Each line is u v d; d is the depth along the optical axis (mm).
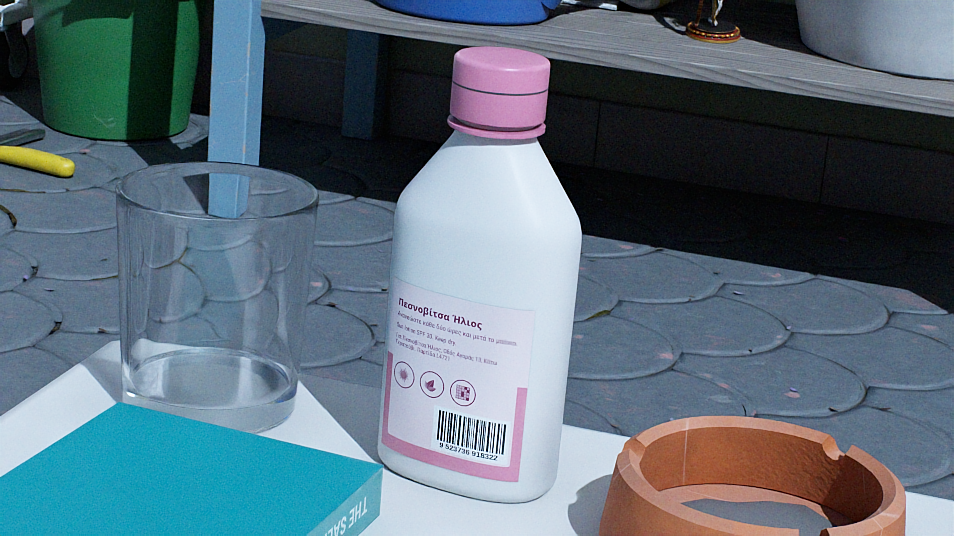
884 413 1973
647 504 651
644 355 2074
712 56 2233
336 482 677
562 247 688
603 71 2754
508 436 707
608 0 2463
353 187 2591
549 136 2794
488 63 676
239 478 673
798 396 1997
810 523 705
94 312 2056
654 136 2748
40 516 633
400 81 2838
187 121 2792
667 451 712
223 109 2346
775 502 723
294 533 637
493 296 692
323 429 770
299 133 2837
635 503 657
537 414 706
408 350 715
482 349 699
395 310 717
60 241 2271
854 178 2681
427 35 2274
